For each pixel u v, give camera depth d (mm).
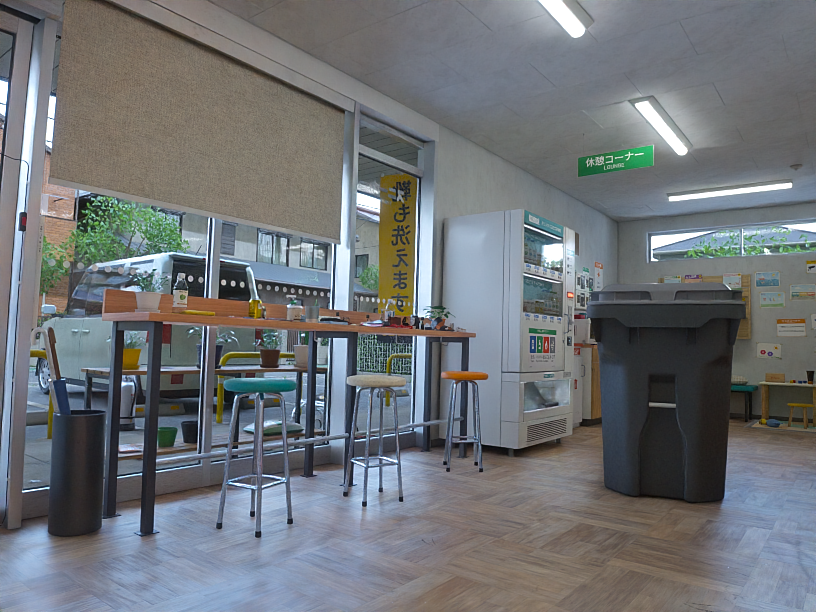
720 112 4354
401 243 5165
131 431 4915
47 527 2367
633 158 4635
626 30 3278
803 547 2368
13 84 2397
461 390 4264
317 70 3716
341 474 3568
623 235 8191
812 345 6726
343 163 4024
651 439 3192
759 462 4247
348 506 2868
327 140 3875
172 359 5981
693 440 3059
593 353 6096
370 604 1783
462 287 4606
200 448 3159
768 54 3461
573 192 6778
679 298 3112
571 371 5005
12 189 2394
